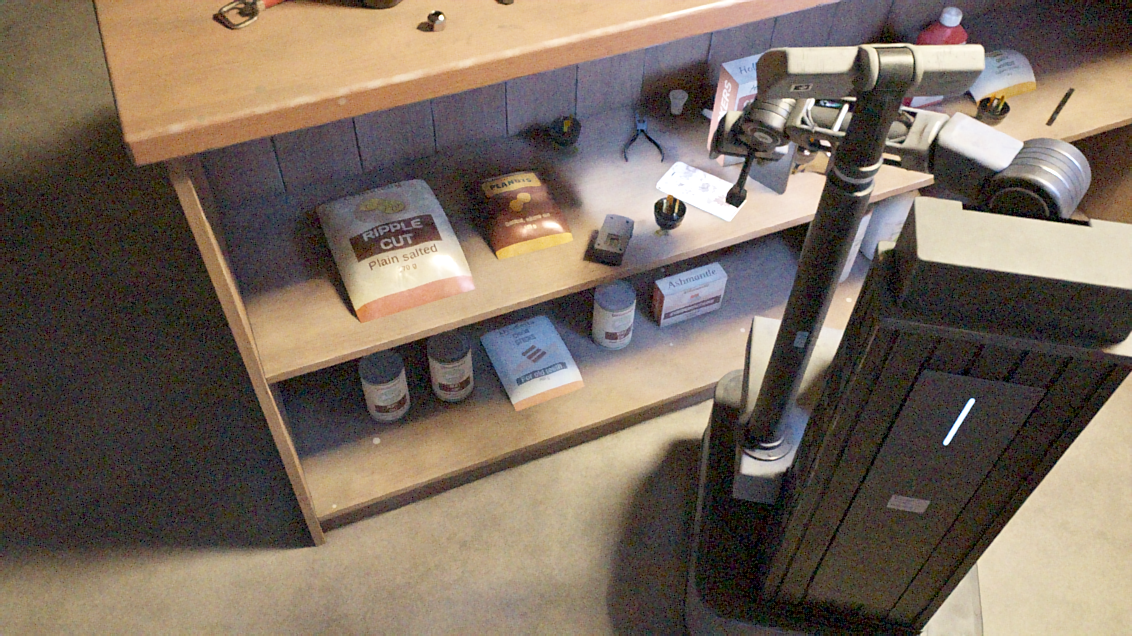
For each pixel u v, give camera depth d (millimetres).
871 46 963
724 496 1681
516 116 1800
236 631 1775
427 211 1616
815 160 1798
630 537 1904
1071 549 1905
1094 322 965
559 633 1780
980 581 1859
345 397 1985
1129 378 2171
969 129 1156
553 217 1653
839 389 1152
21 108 2701
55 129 2649
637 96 1883
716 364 2053
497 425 1947
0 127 2649
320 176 1727
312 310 1550
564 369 2003
